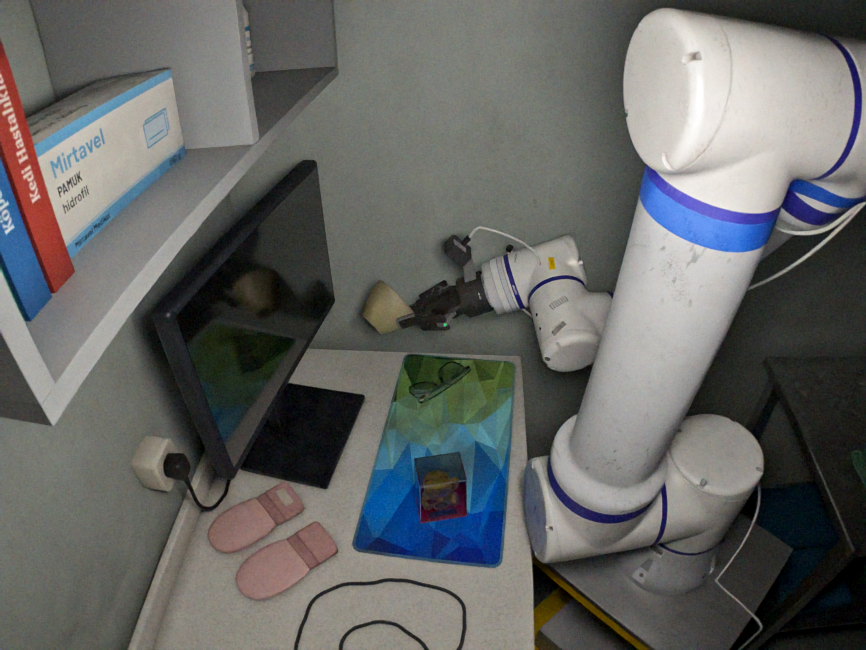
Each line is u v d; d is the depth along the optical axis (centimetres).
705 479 70.9
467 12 85.7
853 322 116.7
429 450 104.7
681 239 40.0
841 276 109.4
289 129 100.5
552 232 110.2
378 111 97.6
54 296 35.0
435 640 75.0
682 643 76.8
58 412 27.9
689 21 30.1
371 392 117.6
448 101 95.7
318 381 120.4
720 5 79.4
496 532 90.0
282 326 92.8
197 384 69.0
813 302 114.5
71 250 39.2
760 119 30.8
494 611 78.7
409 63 91.9
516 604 79.5
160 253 39.8
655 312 45.4
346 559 86.4
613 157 99.5
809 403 109.9
